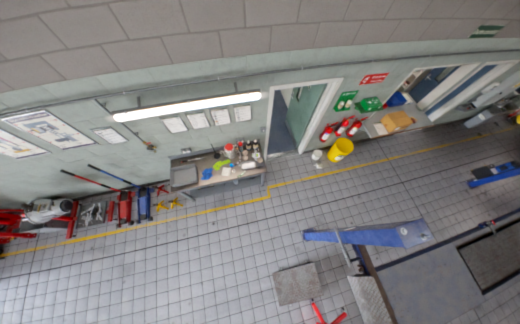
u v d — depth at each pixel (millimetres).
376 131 3075
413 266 1583
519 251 1666
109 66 1253
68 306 2432
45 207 2157
